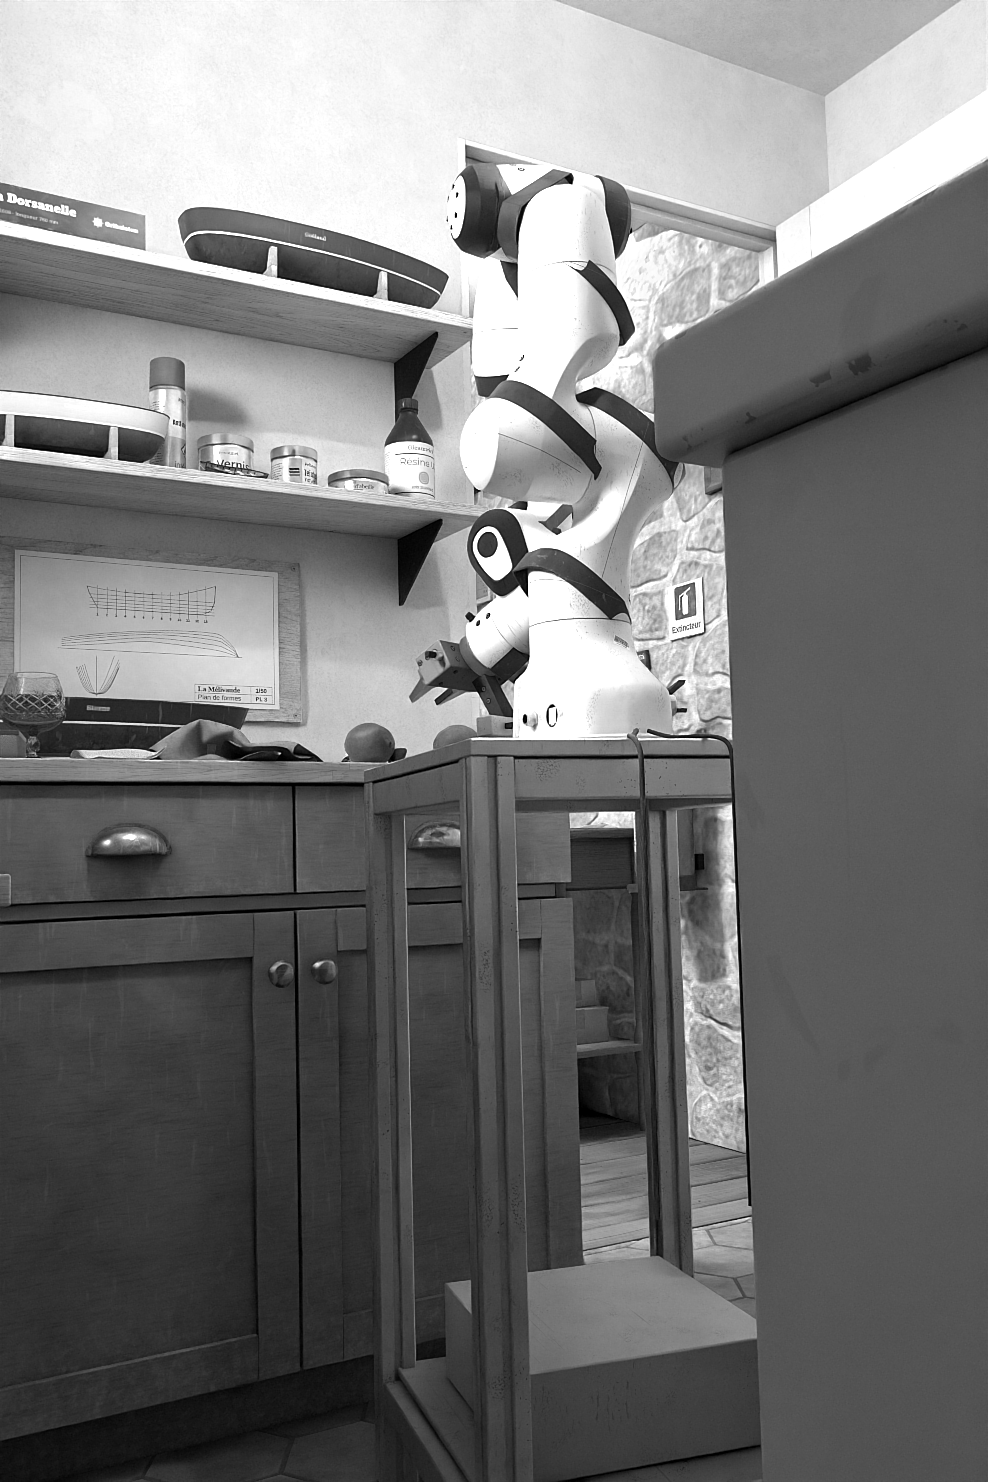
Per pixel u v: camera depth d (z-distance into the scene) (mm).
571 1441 1214
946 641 153
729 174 2805
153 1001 1613
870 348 156
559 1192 1867
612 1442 1225
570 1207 1874
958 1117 150
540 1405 1208
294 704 2202
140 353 2130
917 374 159
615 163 2653
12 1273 1508
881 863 161
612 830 3401
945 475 153
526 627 1639
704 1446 1253
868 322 156
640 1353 1247
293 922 1703
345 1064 1731
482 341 1622
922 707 155
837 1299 165
